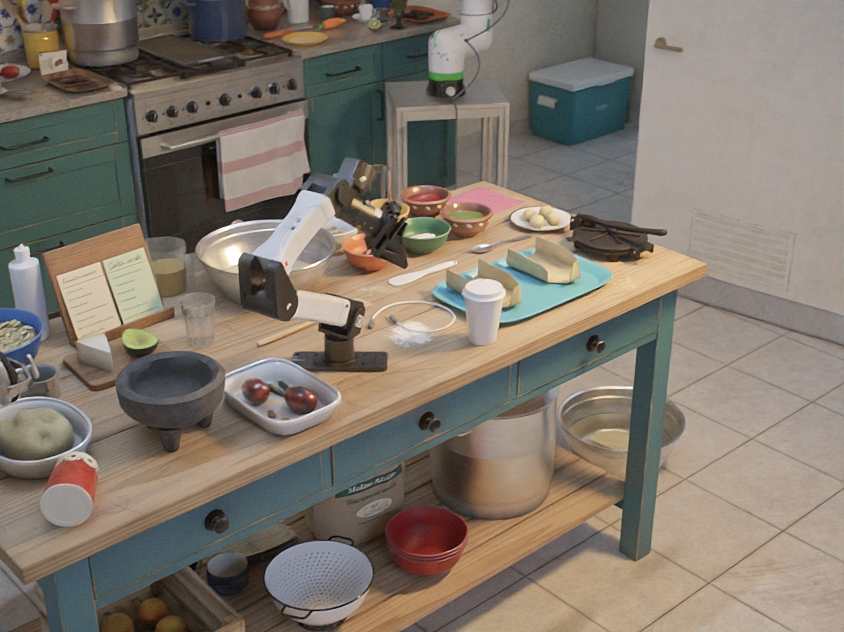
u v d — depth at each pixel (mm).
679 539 3452
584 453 3644
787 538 3456
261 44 5032
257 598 2923
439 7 6079
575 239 3039
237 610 2888
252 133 4666
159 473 2178
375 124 5264
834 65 4134
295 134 4829
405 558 2919
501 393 2687
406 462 3452
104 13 4486
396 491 3107
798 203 4401
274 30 5161
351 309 2468
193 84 4523
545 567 3340
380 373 2506
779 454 3846
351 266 2990
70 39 4552
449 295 2833
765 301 4630
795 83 4246
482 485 3144
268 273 2204
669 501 3618
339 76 5048
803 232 4429
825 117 4220
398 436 2503
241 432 2302
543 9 6588
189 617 2850
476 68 6400
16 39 4675
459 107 4601
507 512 3194
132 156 4525
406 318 2734
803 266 4478
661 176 4729
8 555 1968
